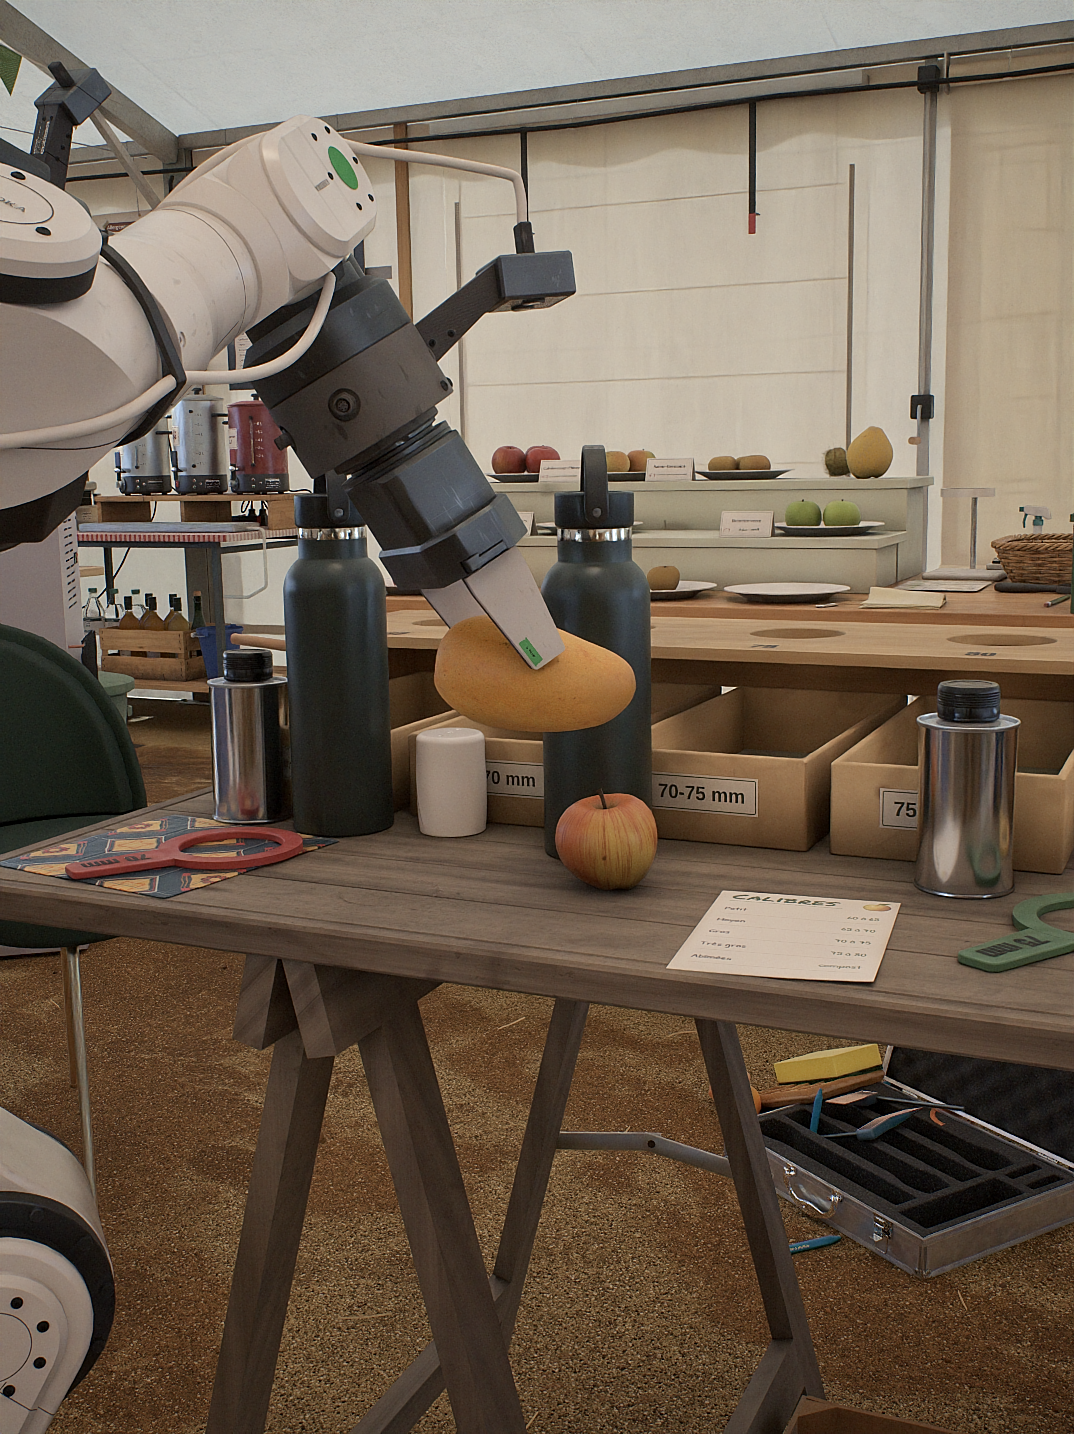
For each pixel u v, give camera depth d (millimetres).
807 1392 1465
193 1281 1968
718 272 5445
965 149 5024
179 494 6182
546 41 5262
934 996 756
